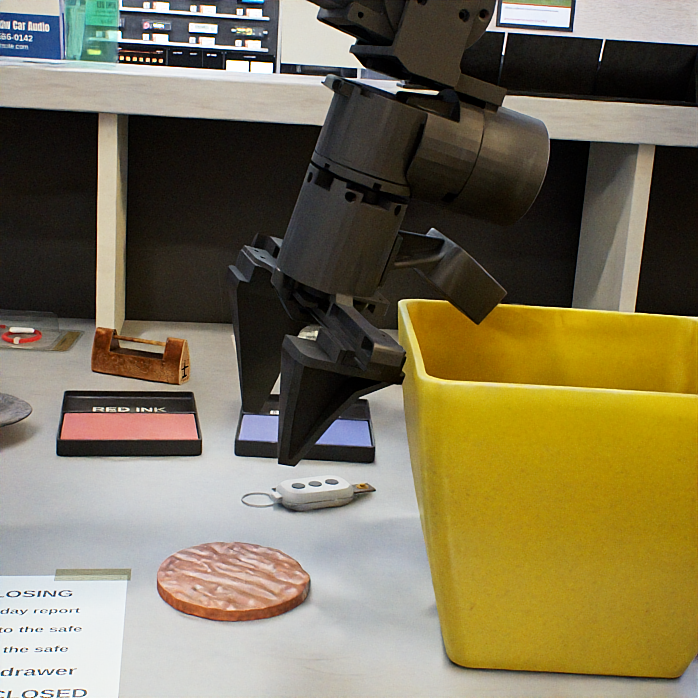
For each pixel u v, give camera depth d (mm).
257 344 679
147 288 1327
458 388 541
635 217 1205
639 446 552
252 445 904
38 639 614
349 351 579
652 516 567
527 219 1370
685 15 8255
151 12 7544
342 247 604
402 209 614
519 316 724
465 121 599
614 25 8214
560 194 1370
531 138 615
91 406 998
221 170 1318
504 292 658
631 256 1215
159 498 815
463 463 554
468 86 600
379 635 643
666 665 608
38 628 626
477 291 650
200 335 1273
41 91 1087
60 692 567
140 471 863
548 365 729
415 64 574
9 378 1071
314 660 613
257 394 688
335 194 598
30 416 969
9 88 1083
